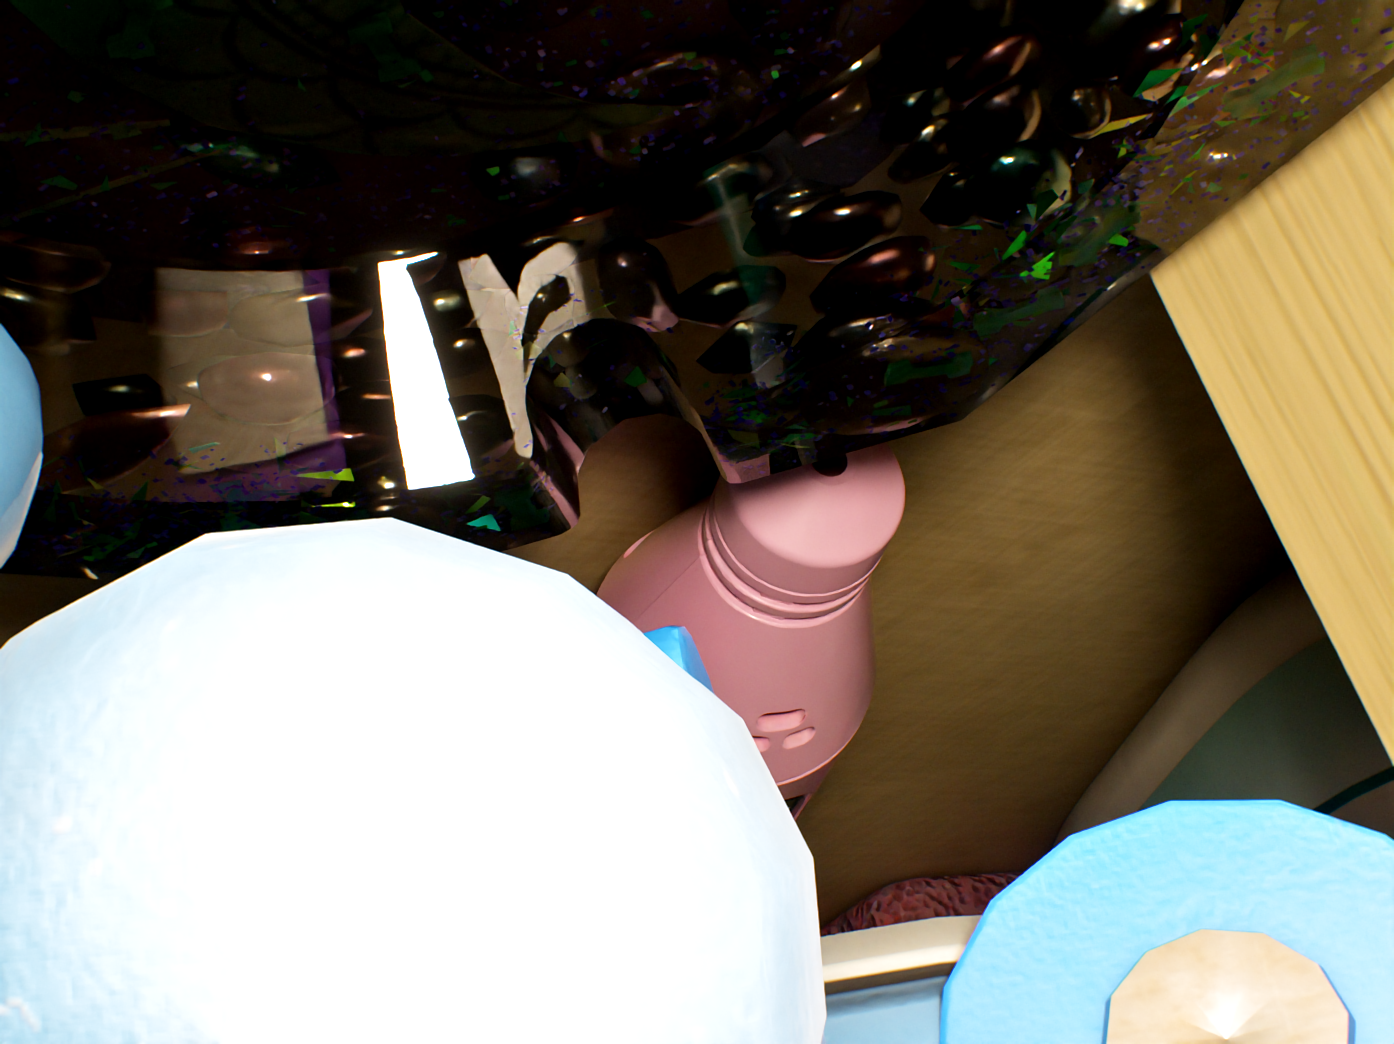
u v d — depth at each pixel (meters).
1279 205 0.171
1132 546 0.287
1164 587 0.302
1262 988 0.073
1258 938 0.074
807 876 0.058
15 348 0.118
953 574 0.283
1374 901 0.075
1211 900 0.076
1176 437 0.262
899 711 0.322
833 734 0.242
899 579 0.281
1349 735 0.284
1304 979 0.073
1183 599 0.307
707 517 0.225
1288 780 0.293
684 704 0.050
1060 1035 0.074
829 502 0.213
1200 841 0.077
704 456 0.242
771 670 0.229
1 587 0.236
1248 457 0.175
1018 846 0.392
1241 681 0.303
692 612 0.229
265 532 0.052
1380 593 0.169
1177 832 0.078
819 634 0.227
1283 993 0.073
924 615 0.293
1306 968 0.073
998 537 0.276
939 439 0.250
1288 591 0.295
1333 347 0.170
